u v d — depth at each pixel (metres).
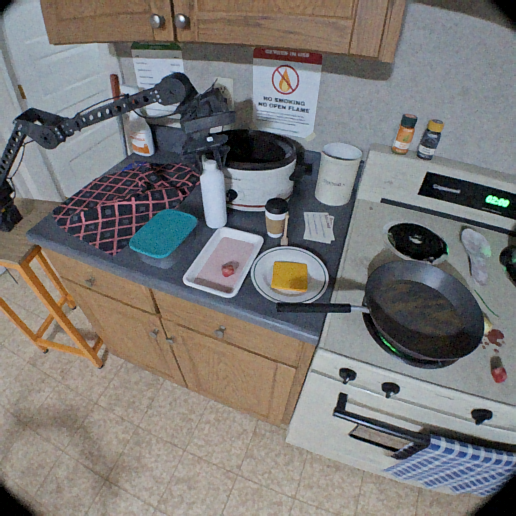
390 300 0.678
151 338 1.066
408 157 0.854
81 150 2.070
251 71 0.922
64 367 1.477
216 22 0.576
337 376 0.671
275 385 0.916
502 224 0.855
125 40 0.667
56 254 0.896
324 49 0.542
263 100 0.971
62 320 1.159
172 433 1.277
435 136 0.789
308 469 1.178
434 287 0.701
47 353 1.528
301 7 0.512
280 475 1.162
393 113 0.850
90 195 0.996
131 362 1.389
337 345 0.614
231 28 0.574
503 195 0.798
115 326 1.125
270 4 0.526
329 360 0.637
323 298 0.700
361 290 0.718
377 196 0.966
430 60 0.722
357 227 0.887
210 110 0.709
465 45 0.664
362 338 0.626
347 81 0.840
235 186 0.861
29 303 1.760
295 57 0.847
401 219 0.916
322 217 0.918
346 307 0.597
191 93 0.740
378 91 0.826
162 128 1.170
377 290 0.699
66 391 1.388
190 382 1.232
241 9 0.551
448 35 0.667
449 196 0.869
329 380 0.681
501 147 0.784
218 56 0.925
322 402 0.780
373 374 0.611
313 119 0.952
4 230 1.013
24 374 1.434
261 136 0.972
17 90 1.534
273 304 0.687
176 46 0.947
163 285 0.729
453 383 0.549
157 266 0.770
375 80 0.810
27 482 1.070
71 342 1.583
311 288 0.705
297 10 0.519
